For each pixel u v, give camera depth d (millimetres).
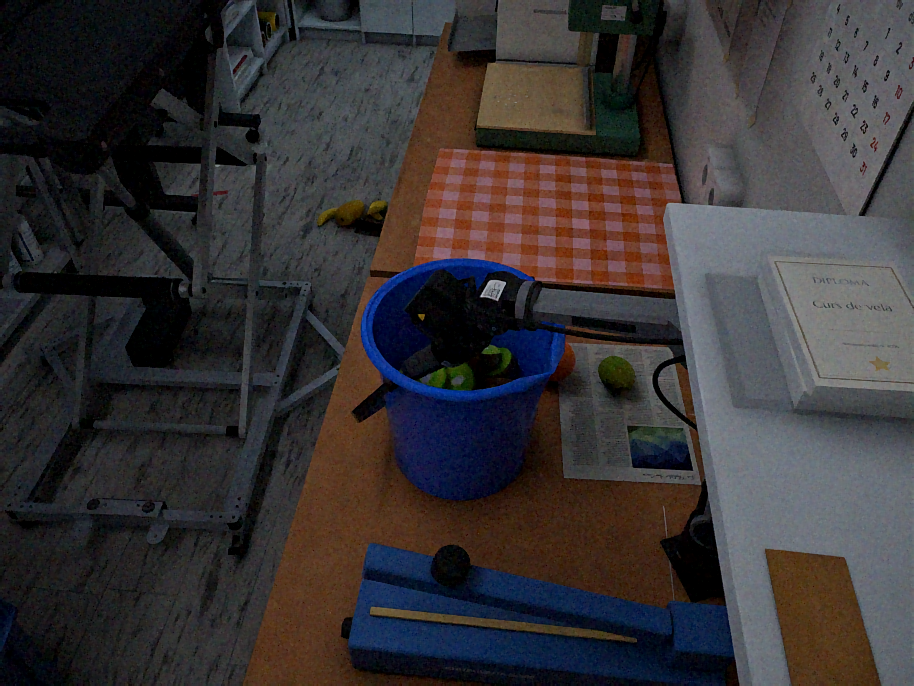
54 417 2321
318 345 2573
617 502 1080
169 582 1930
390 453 1137
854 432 518
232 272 2853
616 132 1764
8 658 1424
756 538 456
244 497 1986
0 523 2047
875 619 419
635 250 1519
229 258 2915
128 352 2333
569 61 2013
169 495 2122
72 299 2724
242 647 1811
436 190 1667
